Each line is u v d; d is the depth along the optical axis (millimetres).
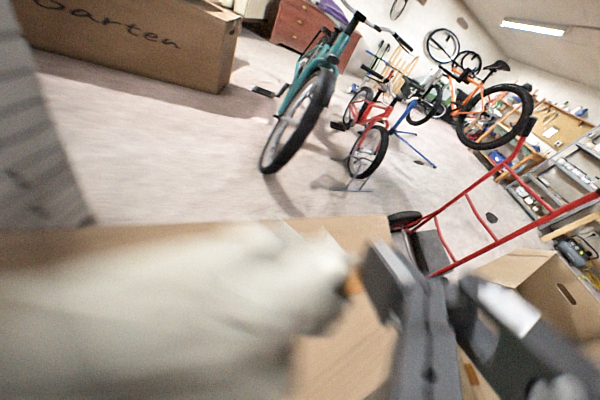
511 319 56
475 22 3260
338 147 1400
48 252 178
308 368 209
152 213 603
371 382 227
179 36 903
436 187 1747
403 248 1026
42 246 179
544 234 2326
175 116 894
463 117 1560
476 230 1559
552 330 55
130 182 631
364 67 957
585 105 2781
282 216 812
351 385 217
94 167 611
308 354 217
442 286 65
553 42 2312
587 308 639
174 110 914
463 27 3244
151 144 750
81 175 582
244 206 761
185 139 837
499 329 55
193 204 677
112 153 663
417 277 73
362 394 216
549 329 55
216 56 1004
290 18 2142
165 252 62
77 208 485
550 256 683
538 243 2028
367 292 77
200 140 871
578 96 2884
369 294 75
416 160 1954
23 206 367
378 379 232
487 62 3993
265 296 51
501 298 64
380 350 254
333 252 74
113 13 788
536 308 740
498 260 659
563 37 2078
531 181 3031
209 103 1062
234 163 875
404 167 1708
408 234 1101
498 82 4122
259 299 50
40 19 739
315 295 59
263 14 2069
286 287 55
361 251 346
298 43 2341
